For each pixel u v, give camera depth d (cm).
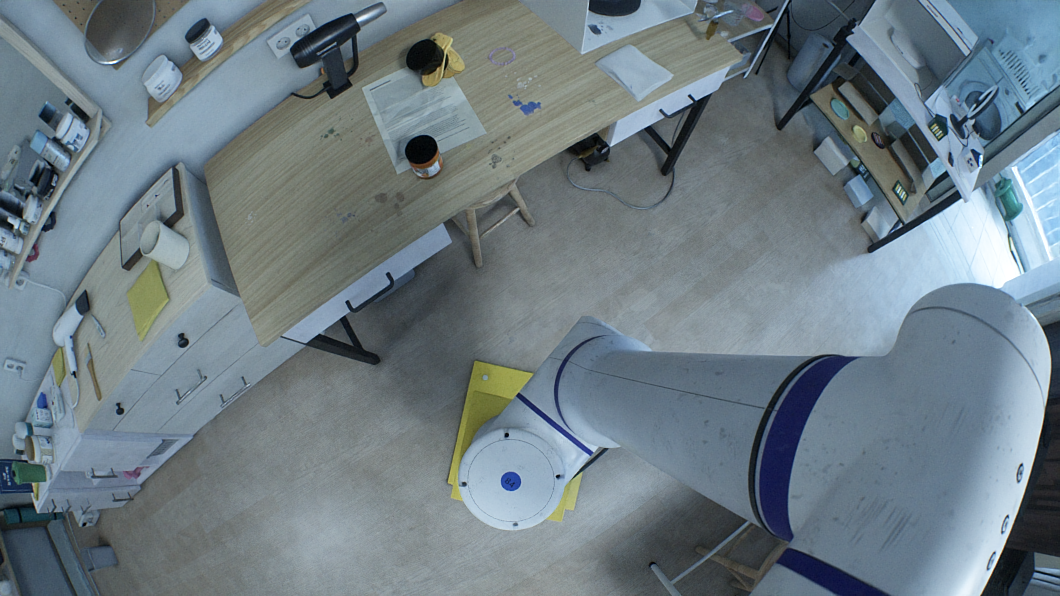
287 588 132.3
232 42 64.8
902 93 98.2
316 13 81.1
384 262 87.9
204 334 93.6
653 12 100.1
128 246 80.7
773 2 172.1
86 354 73.5
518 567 136.8
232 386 127.9
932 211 112.4
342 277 84.2
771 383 22.6
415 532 139.9
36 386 77.6
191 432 131.8
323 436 147.9
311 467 145.1
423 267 162.0
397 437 148.0
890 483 10.6
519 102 92.9
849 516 11.5
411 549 138.3
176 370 95.0
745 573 105.4
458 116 92.2
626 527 139.6
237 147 93.0
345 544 138.3
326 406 150.5
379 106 93.6
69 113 40.5
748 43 189.8
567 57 96.2
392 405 150.6
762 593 12.8
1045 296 86.2
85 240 73.4
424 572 136.2
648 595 132.7
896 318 154.3
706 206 166.4
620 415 41.3
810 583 10.7
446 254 163.0
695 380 30.8
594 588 134.2
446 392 151.6
